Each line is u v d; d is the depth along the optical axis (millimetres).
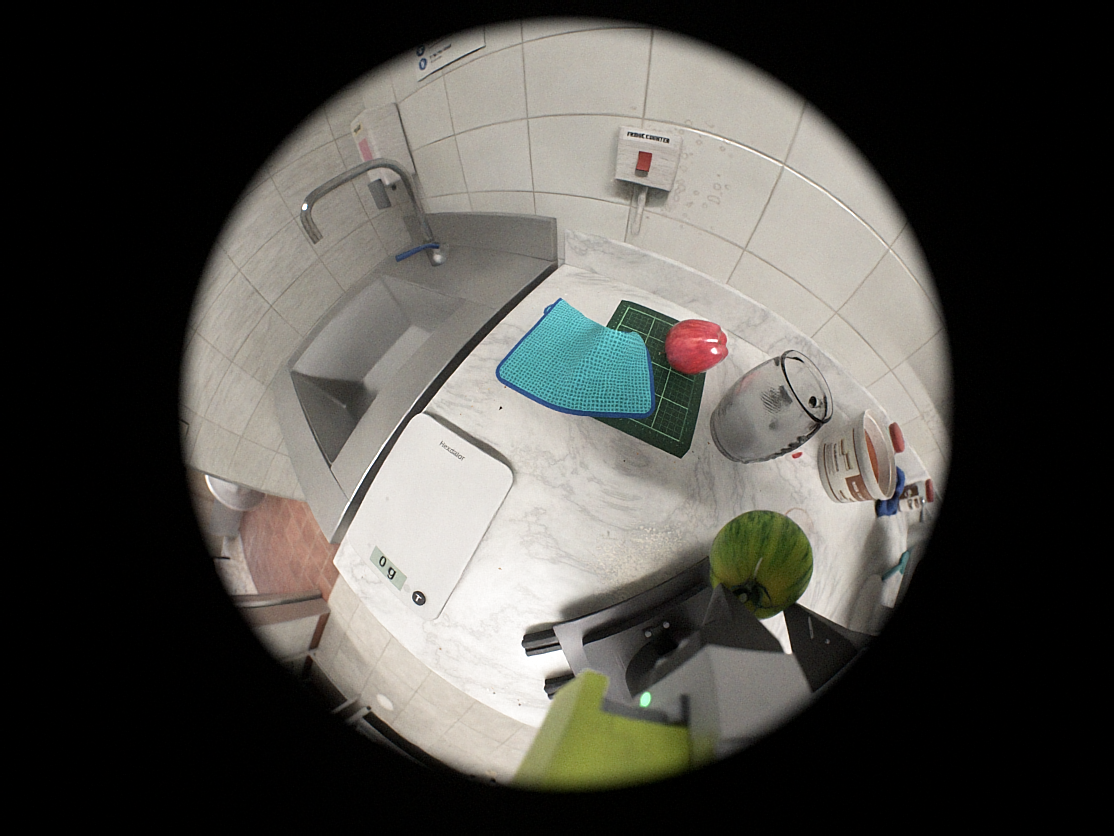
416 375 315
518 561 208
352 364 533
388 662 546
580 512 233
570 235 369
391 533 197
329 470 241
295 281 301
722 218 223
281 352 340
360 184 305
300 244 260
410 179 264
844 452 184
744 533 83
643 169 198
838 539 175
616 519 229
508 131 221
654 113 136
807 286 209
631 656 129
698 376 306
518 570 204
